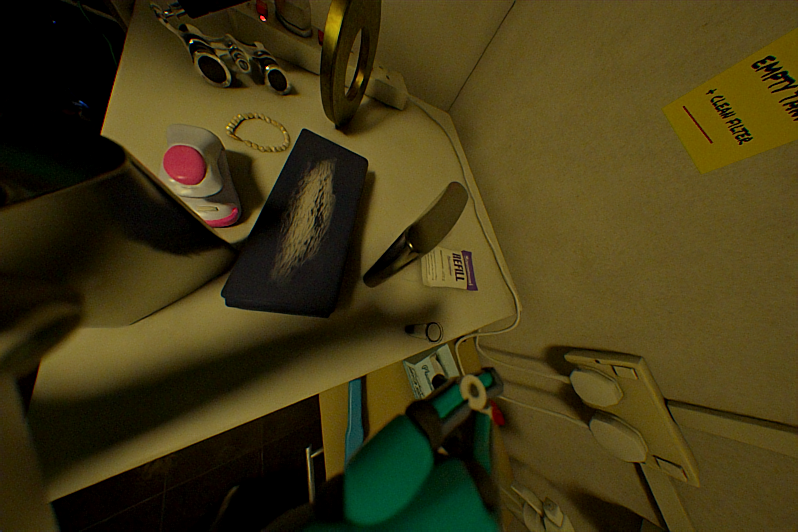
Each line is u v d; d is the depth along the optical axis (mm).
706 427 207
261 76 247
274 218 156
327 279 160
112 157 68
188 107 192
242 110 219
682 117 211
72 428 107
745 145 183
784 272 173
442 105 518
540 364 373
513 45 367
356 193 206
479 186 467
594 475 311
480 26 379
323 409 308
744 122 182
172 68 197
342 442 306
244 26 236
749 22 177
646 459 236
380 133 327
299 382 162
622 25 244
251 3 239
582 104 285
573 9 285
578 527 339
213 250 134
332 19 165
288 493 771
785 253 172
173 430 123
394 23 349
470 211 383
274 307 139
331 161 204
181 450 682
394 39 370
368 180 277
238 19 229
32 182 58
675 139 217
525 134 361
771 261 177
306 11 247
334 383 174
